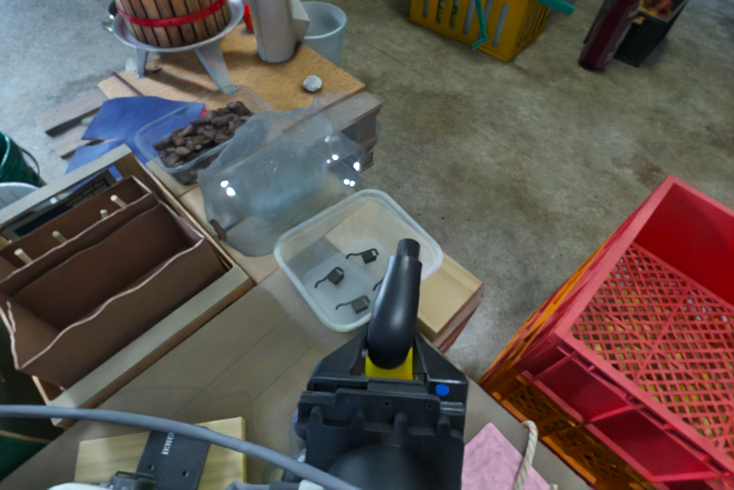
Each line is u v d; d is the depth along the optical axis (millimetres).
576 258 1281
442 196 1406
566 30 2055
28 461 439
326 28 1696
